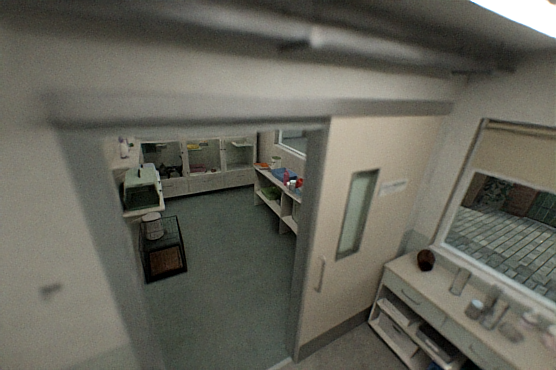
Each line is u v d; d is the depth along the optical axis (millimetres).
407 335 1933
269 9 819
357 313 2153
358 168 1322
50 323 885
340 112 1069
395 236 1899
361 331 2266
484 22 869
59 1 456
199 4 525
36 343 890
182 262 2982
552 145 1339
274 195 4231
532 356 1312
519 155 1465
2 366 863
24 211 712
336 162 1215
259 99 856
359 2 737
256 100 852
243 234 3616
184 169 4341
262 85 916
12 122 624
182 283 2689
